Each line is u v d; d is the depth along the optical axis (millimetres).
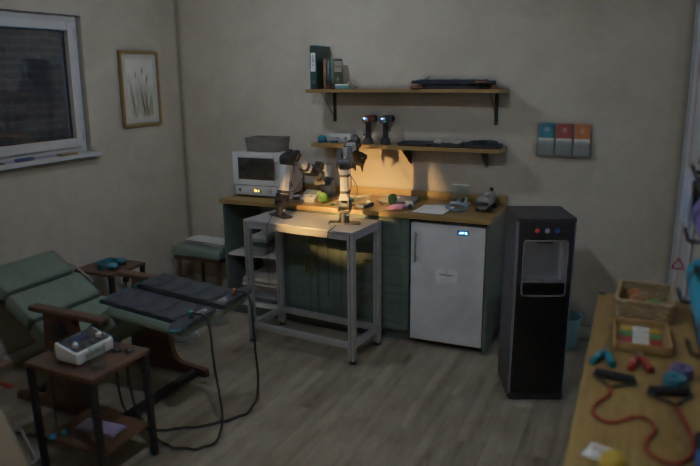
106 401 3533
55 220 4193
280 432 3221
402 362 4018
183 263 5485
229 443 3122
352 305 3888
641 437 1686
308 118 4824
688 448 1627
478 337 4098
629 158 3971
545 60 4047
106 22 4434
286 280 4608
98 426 2652
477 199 4090
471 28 4190
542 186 4231
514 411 3401
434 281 4137
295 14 4678
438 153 4473
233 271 4893
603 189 4077
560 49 3995
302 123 4854
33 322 3511
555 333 3412
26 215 3978
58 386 3380
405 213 4097
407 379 3788
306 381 3773
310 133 4845
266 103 4942
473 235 3962
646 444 1637
